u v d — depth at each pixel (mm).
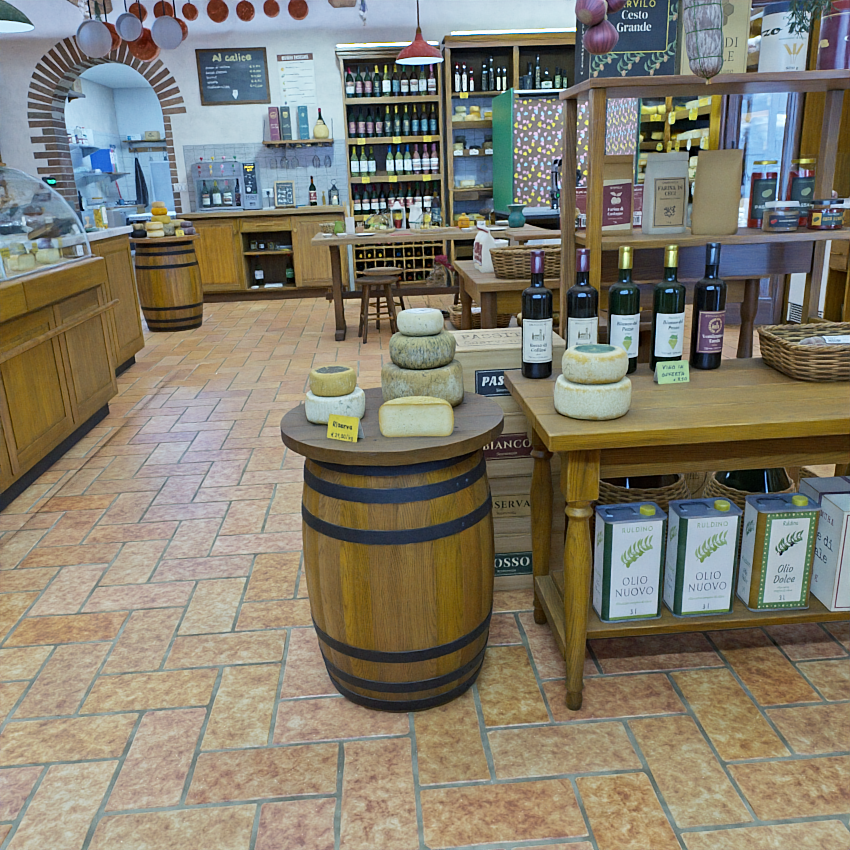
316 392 1670
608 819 1448
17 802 1546
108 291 4729
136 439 3756
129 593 2328
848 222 4786
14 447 2982
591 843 1400
